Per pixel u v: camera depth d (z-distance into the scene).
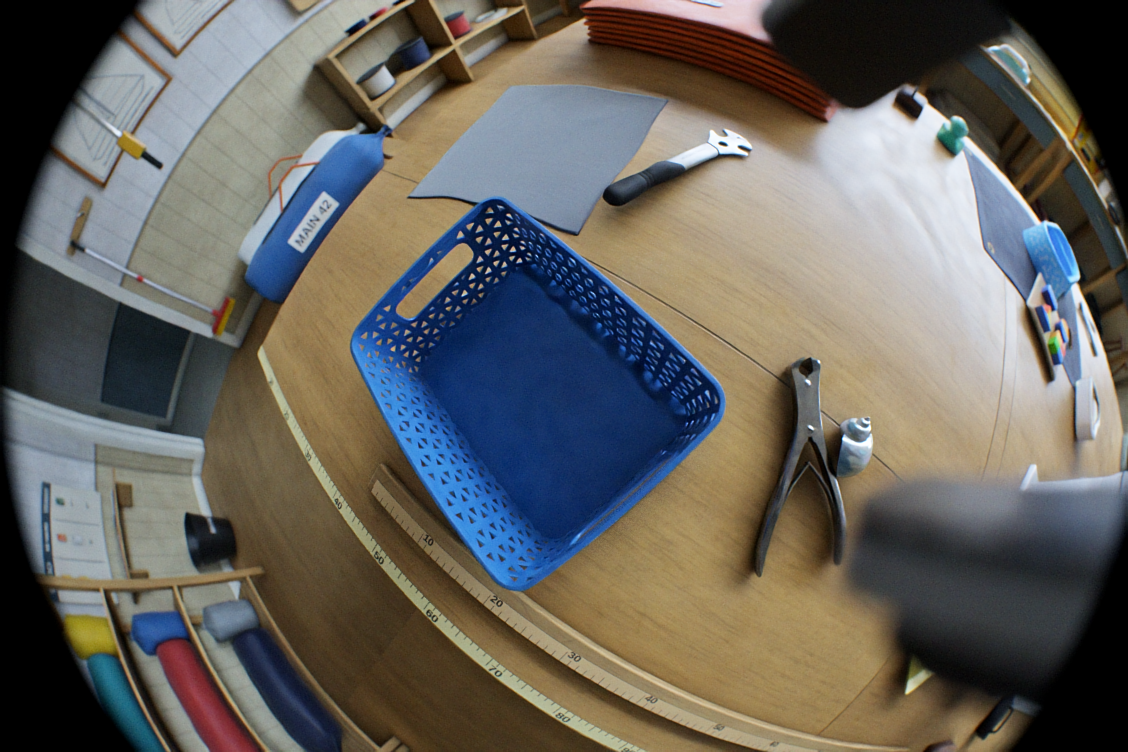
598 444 0.313
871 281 0.289
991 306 0.225
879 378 0.268
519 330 0.355
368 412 0.383
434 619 0.308
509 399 0.340
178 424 1.717
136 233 0.505
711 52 0.377
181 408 1.736
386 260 0.436
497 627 0.295
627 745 0.228
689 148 0.376
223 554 1.069
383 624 0.926
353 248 0.465
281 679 0.659
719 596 0.261
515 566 0.227
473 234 0.293
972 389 0.223
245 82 0.617
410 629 0.904
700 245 0.342
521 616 0.282
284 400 0.431
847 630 0.212
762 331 0.308
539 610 0.283
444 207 0.434
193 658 0.350
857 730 0.149
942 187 0.275
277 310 1.435
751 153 0.356
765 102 0.375
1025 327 0.189
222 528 1.133
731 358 0.310
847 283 0.296
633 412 0.313
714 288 0.328
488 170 0.433
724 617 0.254
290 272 1.105
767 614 0.244
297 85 0.892
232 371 1.476
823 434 0.258
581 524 0.279
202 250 0.974
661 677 0.249
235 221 1.089
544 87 0.468
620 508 0.198
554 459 0.318
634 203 0.370
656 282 0.342
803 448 0.276
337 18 0.738
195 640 0.422
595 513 0.275
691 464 0.297
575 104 0.438
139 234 0.527
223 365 1.537
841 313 0.292
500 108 0.474
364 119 1.374
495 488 0.308
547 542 0.307
